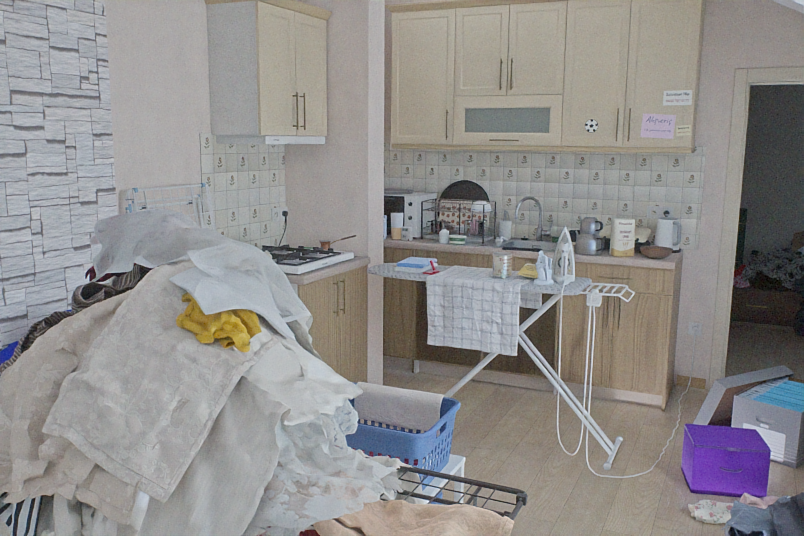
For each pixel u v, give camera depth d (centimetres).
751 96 703.7
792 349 583.6
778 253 679.3
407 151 552.1
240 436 134.7
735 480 338.2
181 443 130.2
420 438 217.3
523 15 470.0
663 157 477.0
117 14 326.3
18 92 285.5
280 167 448.1
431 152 544.1
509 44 476.5
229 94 380.1
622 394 460.3
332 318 404.8
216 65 380.8
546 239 517.7
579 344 460.3
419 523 143.0
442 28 493.8
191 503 129.3
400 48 508.8
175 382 133.9
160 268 150.9
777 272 646.0
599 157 493.9
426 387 485.7
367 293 441.9
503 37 477.4
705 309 480.9
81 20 309.2
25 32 286.1
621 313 446.5
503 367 484.3
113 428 130.1
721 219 468.6
